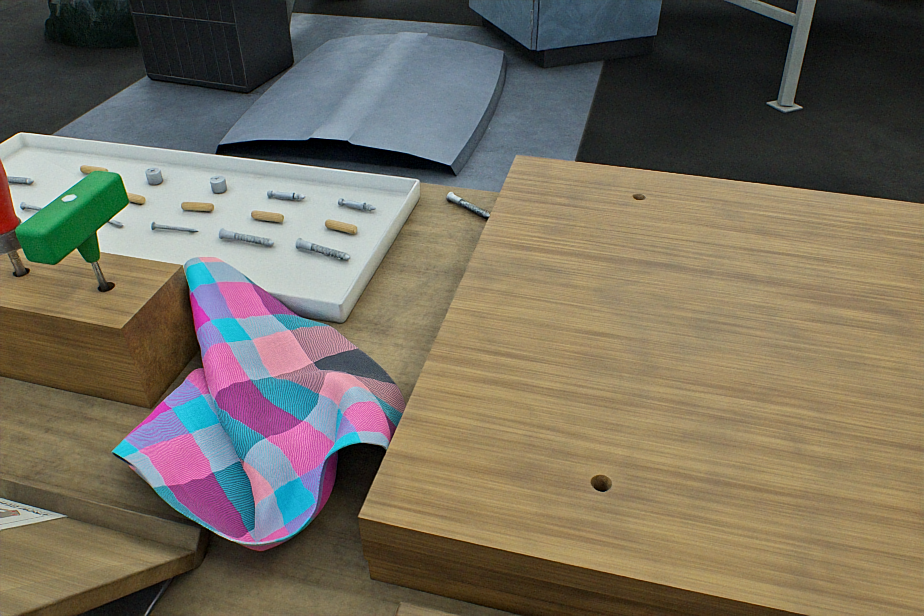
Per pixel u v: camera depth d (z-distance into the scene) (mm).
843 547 335
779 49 2386
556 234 549
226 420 432
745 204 584
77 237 427
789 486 363
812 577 323
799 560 329
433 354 442
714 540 338
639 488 363
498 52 2262
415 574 368
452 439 388
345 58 2160
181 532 385
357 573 385
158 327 474
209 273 508
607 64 2263
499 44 2413
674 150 1787
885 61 2305
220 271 517
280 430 439
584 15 2173
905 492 359
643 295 488
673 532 342
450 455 380
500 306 479
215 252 622
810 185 1648
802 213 573
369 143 1692
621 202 586
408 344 532
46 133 1882
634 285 497
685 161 1740
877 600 313
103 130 1894
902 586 318
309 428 447
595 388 419
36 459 446
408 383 499
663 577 324
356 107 1831
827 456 378
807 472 370
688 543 337
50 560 324
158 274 481
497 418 400
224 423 433
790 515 349
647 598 330
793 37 1910
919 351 443
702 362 436
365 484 432
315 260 612
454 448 384
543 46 2184
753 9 2018
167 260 613
